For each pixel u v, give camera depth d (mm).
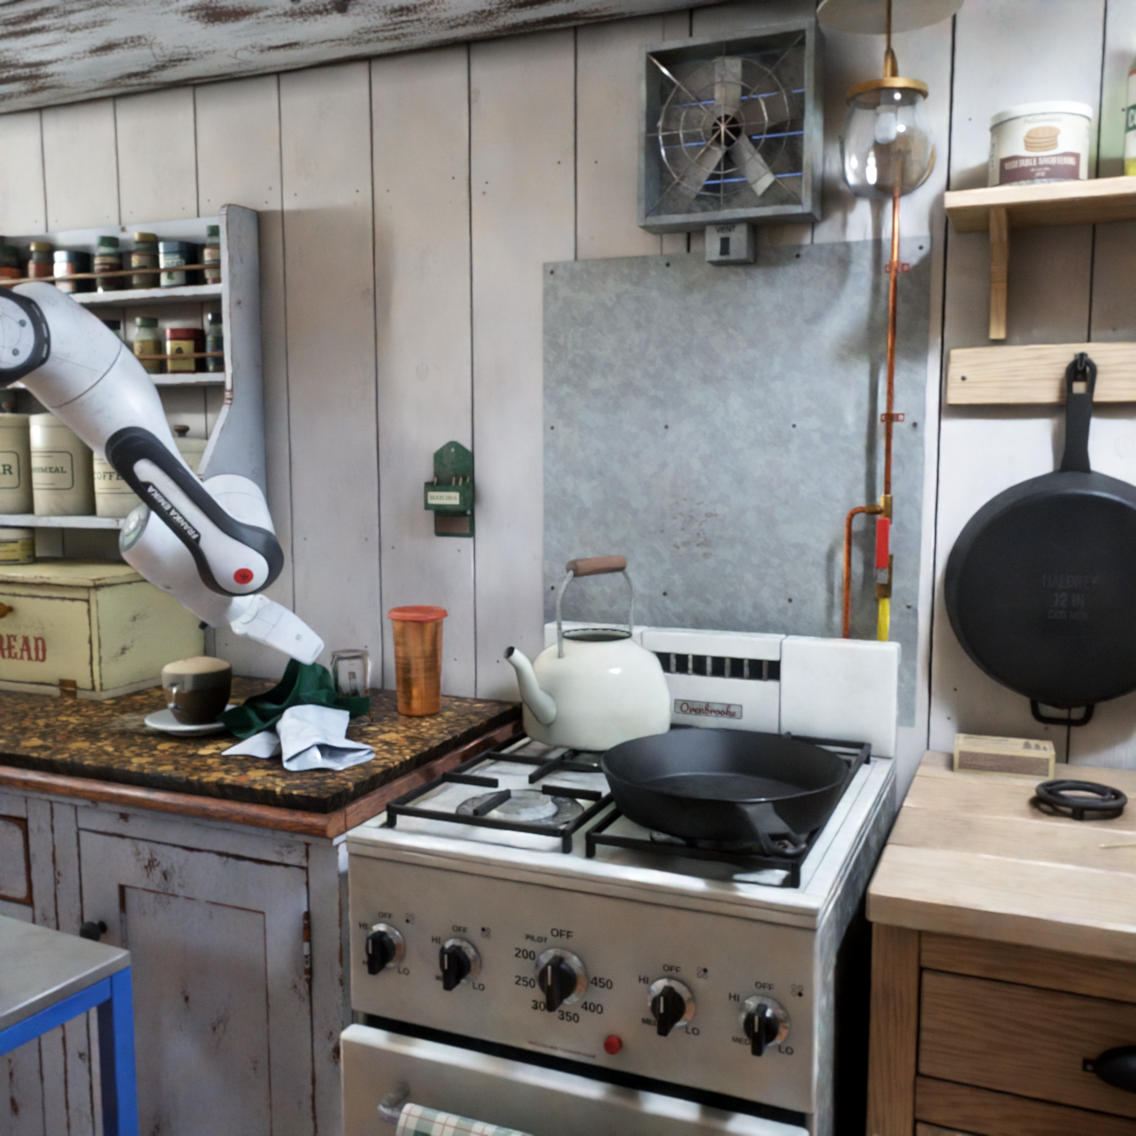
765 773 1297
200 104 1950
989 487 1517
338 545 1934
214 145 1948
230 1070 1459
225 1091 1466
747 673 1564
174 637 1984
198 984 1465
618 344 1698
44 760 1503
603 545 1742
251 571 1350
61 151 2081
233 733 1592
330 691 1646
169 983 1485
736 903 1054
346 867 1363
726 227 1568
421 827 1247
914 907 1070
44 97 1988
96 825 1497
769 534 1639
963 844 1206
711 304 1637
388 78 1804
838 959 1136
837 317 1570
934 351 1527
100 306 2052
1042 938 1028
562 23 1624
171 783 1419
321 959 1373
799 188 1561
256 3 1722
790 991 1043
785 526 1629
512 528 1802
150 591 1926
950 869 1135
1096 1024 1038
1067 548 1424
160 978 1490
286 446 1955
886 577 1527
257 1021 1433
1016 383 1472
